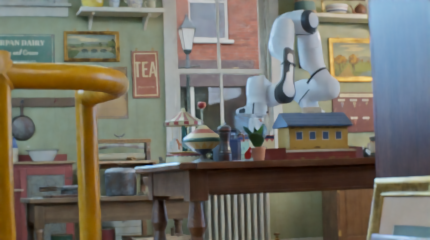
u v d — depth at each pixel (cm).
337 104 877.2
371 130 886.2
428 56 215.6
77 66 277.4
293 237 854.9
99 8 786.7
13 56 789.0
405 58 226.2
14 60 789.0
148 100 823.2
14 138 771.6
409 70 224.4
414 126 222.4
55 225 745.8
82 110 330.7
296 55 870.2
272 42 413.3
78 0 811.0
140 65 821.6
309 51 427.4
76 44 806.3
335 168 379.3
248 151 400.5
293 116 382.5
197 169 360.6
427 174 216.5
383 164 238.7
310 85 428.7
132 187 565.7
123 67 818.0
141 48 825.0
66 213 551.5
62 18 805.4
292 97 400.3
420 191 216.4
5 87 263.5
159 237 416.7
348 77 883.1
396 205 226.9
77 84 276.6
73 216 552.7
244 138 426.6
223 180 364.2
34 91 792.9
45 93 795.7
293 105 865.2
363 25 894.6
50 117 795.4
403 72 227.3
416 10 220.5
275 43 411.8
